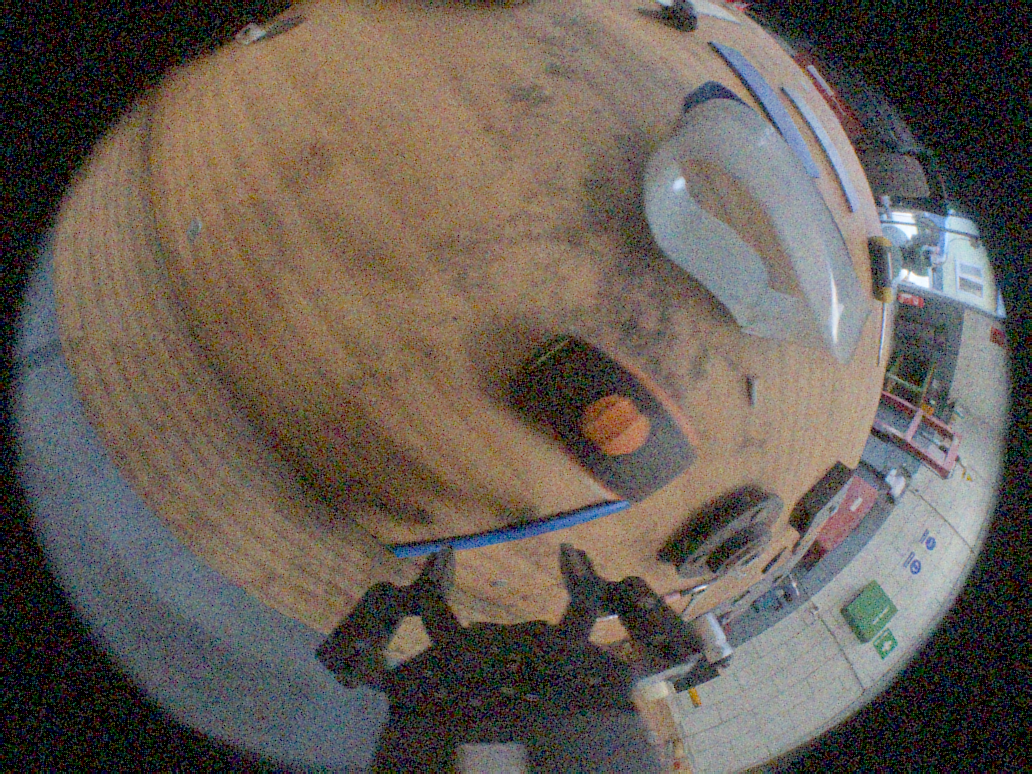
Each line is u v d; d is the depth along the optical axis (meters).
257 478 0.113
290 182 0.079
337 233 0.096
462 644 0.063
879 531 0.725
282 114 0.054
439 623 0.075
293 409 0.130
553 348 0.117
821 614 0.654
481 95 0.071
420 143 0.082
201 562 0.064
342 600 0.112
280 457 0.137
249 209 0.080
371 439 0.141
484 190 0.096
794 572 1.110
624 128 0.081
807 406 0.168
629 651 0.388
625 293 0.120
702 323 0.129
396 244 0.103
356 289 0.109
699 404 0.151
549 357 0.115
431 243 0.104
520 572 0.210
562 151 0.089
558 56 0.056
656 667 0.051
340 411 0.133
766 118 0.060
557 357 0.109
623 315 0.125
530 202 0.100
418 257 0.106
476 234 0.105
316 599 0.098
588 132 0.083
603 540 0.199
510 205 0.100
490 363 0.130
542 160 0.091
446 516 0.170
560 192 0.098
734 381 0.147
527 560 0.201
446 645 0.063
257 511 0.102
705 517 0.209
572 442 0.082
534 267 0.113
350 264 0.104
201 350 0.104
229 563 0.068
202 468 0.082
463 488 0.160
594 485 0.088
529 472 0.159
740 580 0.372
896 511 0.668
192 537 0.058
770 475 0.200
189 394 0.089
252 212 0.081
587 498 0.174
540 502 0.171
